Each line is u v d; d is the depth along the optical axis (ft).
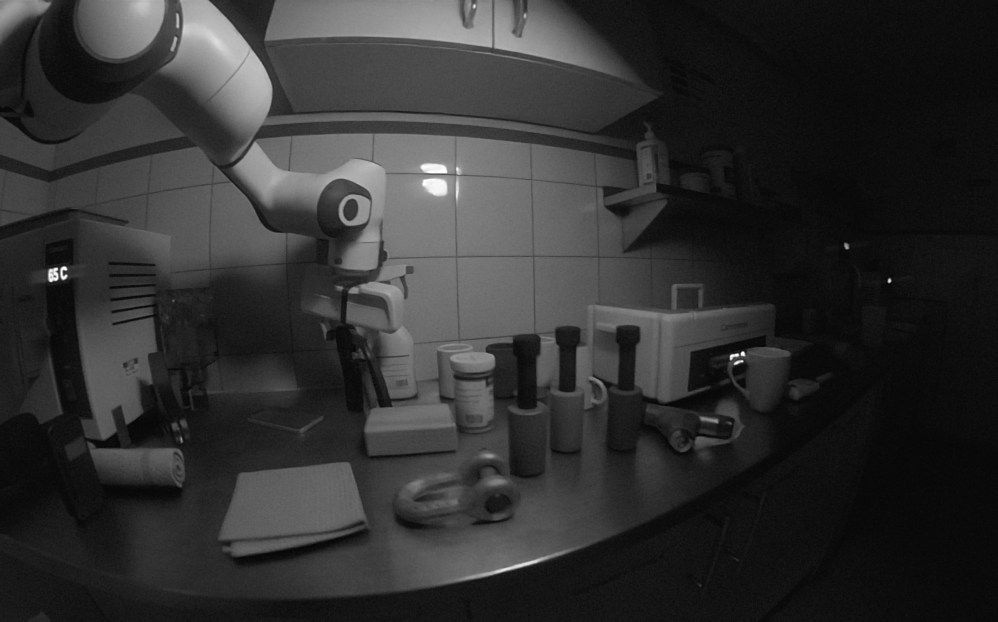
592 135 3.149
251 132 0.939
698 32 3.626
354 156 2.439
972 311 3.520
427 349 2.774
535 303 3.059
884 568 2.218
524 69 1.993
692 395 2.055
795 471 1.709
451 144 2.688
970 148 2.930
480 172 2.793
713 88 3.732
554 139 2.988
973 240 3.358
